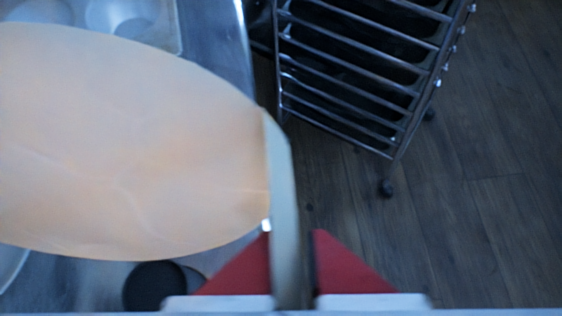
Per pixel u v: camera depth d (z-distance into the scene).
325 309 0.098
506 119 1.468
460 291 1.216
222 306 0.100
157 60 0.121
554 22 1.660
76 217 0.188
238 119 0.144
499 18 1.675
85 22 0.430
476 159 1.402
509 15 1.681
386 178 1.267
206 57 0.452
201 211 0.190
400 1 0.779
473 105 1.496
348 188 1.365
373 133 1.155
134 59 0.121
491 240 1.280
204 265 0.353
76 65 0.121
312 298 0.111
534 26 1.653
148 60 0.121
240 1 0.491
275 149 0.135
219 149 0.156
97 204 0.180
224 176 0.170
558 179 1.364
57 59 0.119
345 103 1.114
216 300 0.102
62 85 0.127
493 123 1.462
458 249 1.270
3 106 0.132
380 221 1.314
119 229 0.198
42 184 0.166
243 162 0.163
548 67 1.563
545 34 1.634
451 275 1.236
